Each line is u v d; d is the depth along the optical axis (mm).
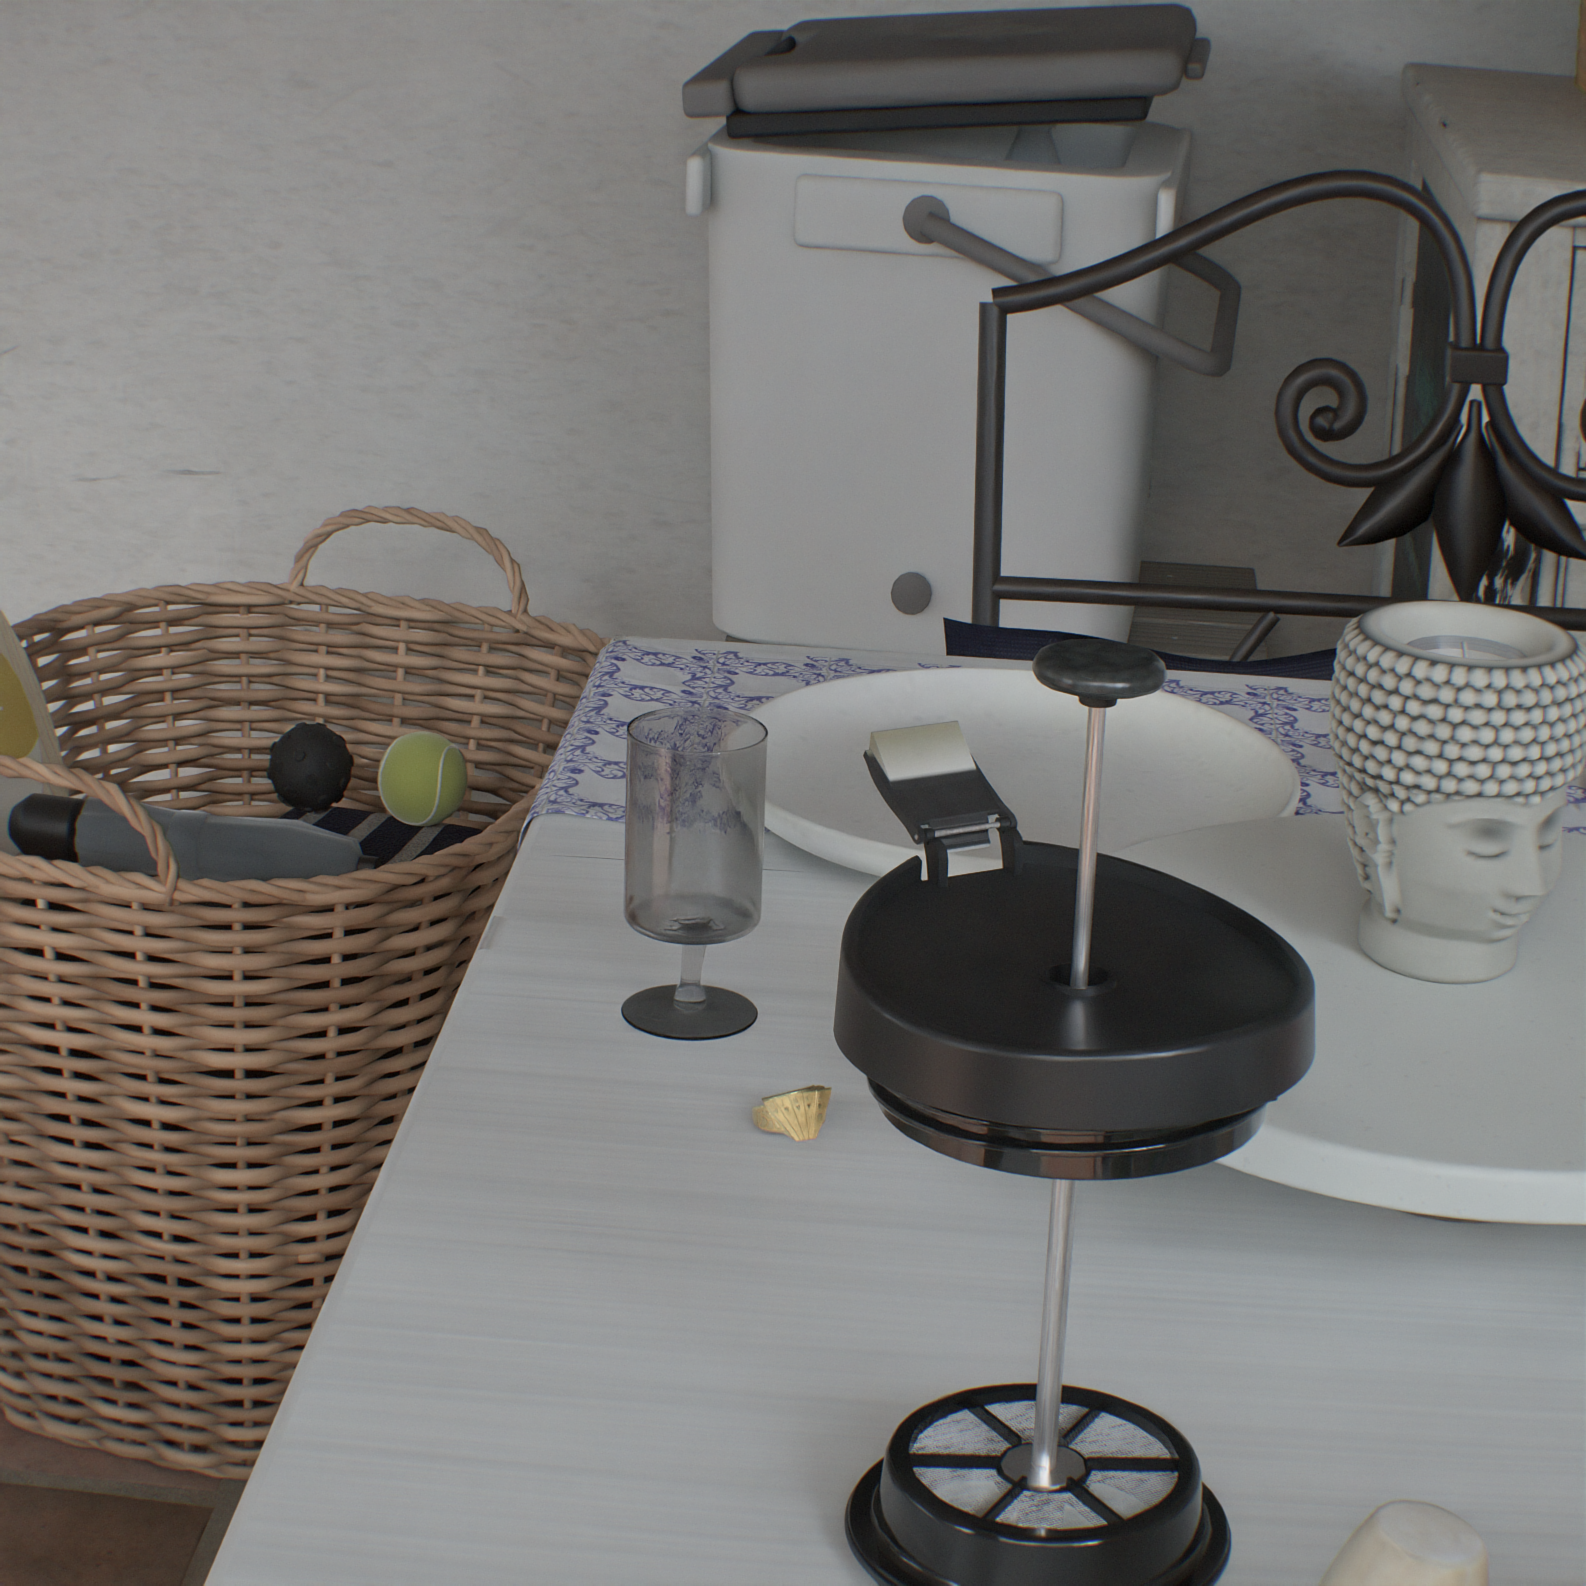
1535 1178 916
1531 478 1616
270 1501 859
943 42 2373
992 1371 937
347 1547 841
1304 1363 946
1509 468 1614
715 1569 840
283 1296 2288
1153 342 2306
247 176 2816
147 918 2130
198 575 2927
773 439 2408
